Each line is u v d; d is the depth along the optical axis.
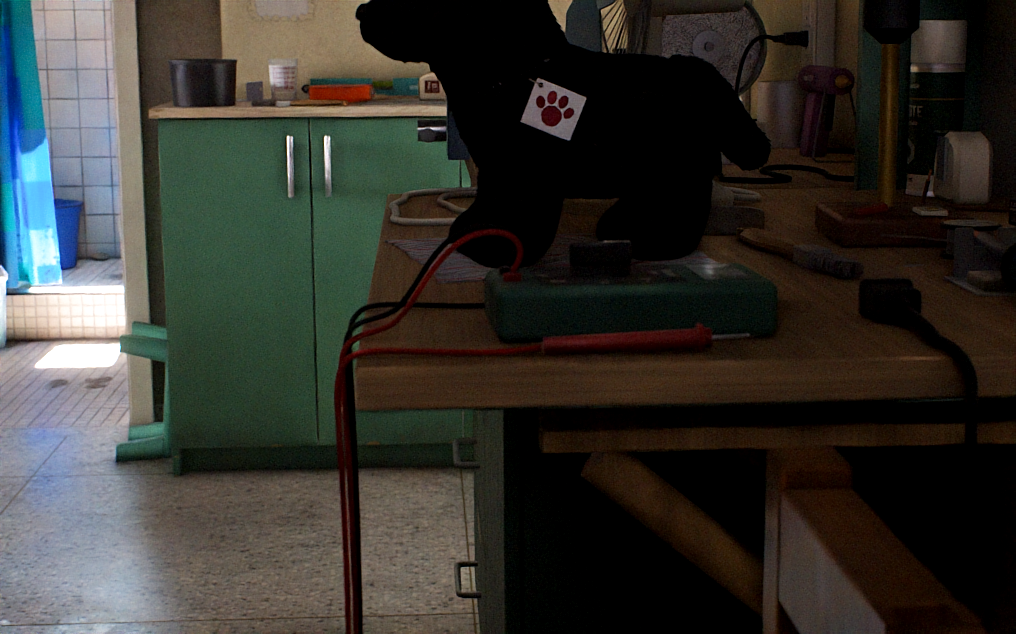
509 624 1.782
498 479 1.876
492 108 1.118
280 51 4.174
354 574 0.910
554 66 1.124
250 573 3.225
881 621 0.552
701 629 1.793
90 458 4.086
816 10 2.259
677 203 1.156
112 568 3.259
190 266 3.817
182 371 3.857
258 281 3.832
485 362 0.829
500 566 1.859
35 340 5.618
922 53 1.575
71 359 5.293
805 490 0.706
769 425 0.880
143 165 4.276
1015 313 0.957
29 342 5.592
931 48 1.569
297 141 3.783
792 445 0.883
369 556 3.324
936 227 1.231
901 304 0.905
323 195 3.807
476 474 2.711
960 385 0.839
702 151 1.155
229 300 3.836
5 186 5.515
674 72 1.157
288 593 3.111
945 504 1.674
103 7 6.482
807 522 0.662
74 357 5.327
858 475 1.774
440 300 1.015
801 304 0.992
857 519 0.664
